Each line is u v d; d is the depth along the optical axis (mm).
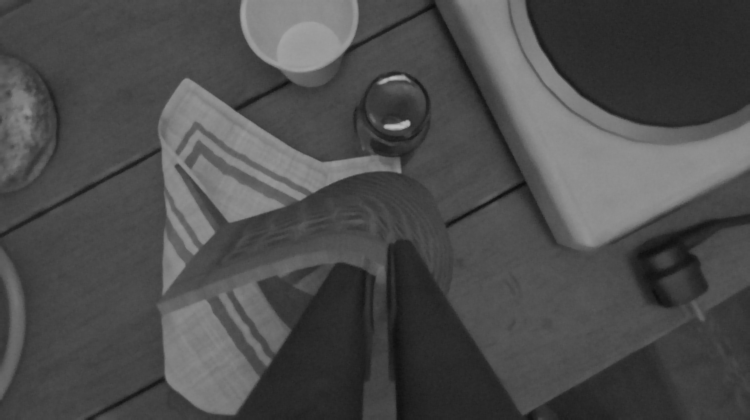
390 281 104
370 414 450
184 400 447
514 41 402
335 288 100
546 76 397
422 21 464
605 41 392
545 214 432
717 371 1320
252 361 424
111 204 453
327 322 90
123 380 447
